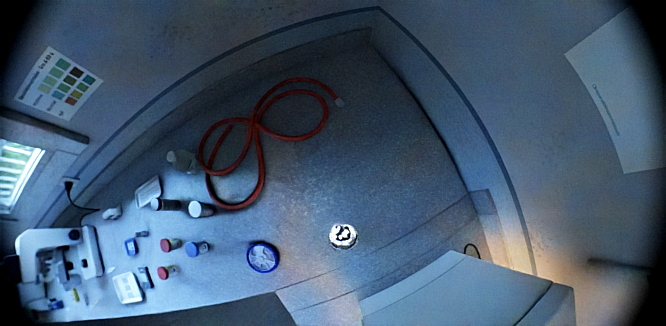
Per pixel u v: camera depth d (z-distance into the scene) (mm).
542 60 154
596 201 123
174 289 410
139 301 382
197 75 422
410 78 542
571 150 159
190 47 329
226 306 1153
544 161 220
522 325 107
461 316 193
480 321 160
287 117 537
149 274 413
